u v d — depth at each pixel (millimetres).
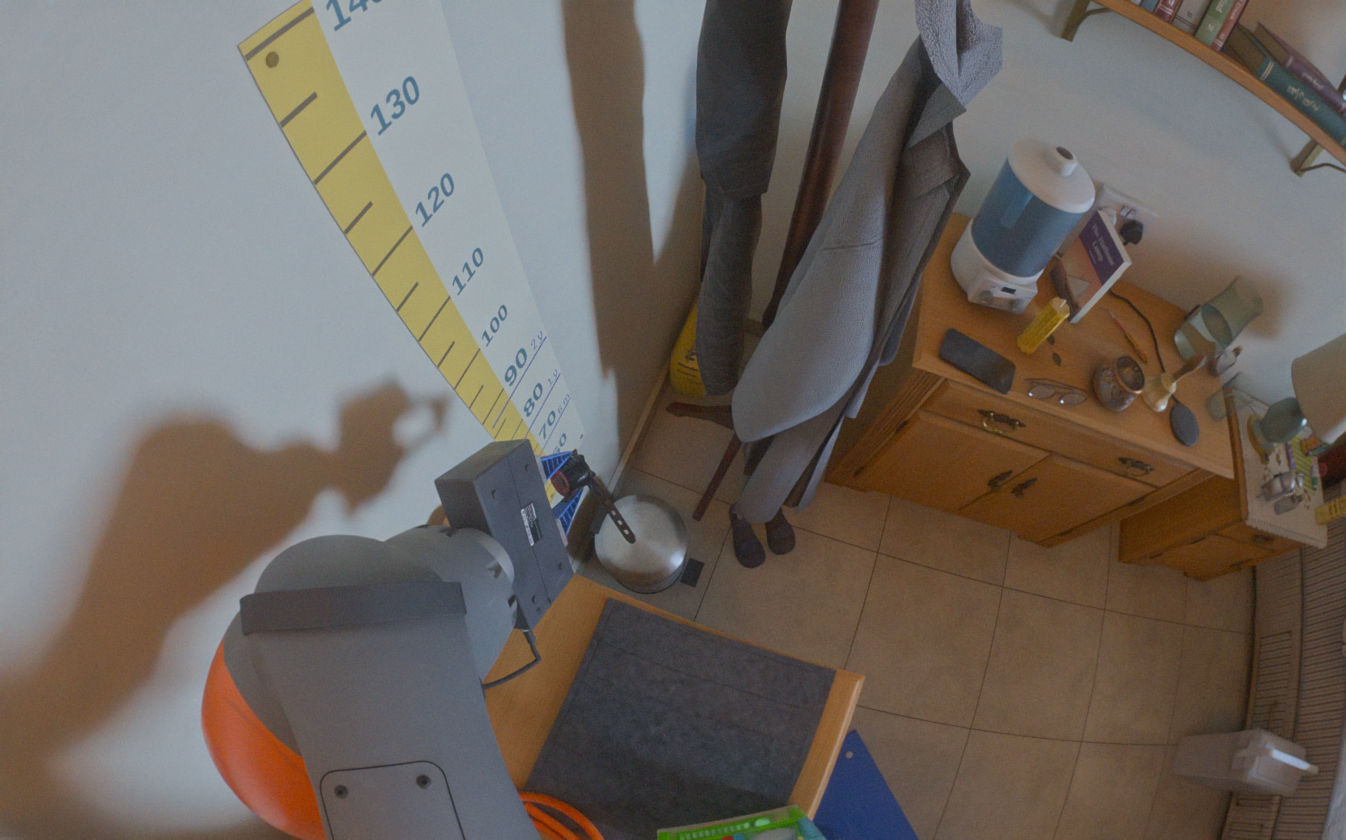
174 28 160
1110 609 1174
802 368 707
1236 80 421
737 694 449
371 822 107
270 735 133
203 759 231
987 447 998
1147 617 1134
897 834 886
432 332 468
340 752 120
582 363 903
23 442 124
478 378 576
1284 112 396
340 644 151
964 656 1162
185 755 213
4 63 81
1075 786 878
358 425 402
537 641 480
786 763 406
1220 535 925
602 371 1024
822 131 595
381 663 154
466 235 474
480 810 131
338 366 363
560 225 664
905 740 1047
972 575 1291
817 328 643
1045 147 729
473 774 141
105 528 175
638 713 438
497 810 136
